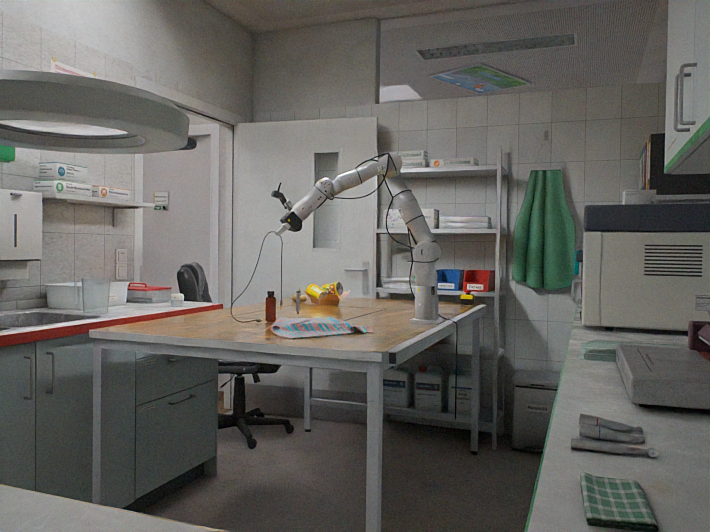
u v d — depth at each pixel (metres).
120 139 0.574
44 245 2.856
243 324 2.445
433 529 2.595
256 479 3.126
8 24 2.657
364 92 4.262
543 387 3.550
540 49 4.854
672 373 1.176
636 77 5.599
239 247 4.365
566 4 3.961
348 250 4.134
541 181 3.790
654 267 2.190
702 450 0.912
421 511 2.771
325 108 4.371
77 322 2.305
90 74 3.095
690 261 2.149
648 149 3.029
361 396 4.124
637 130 3.640
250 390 4.358
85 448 2.332
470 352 3.759
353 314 2.867
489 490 3.023
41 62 2.820
